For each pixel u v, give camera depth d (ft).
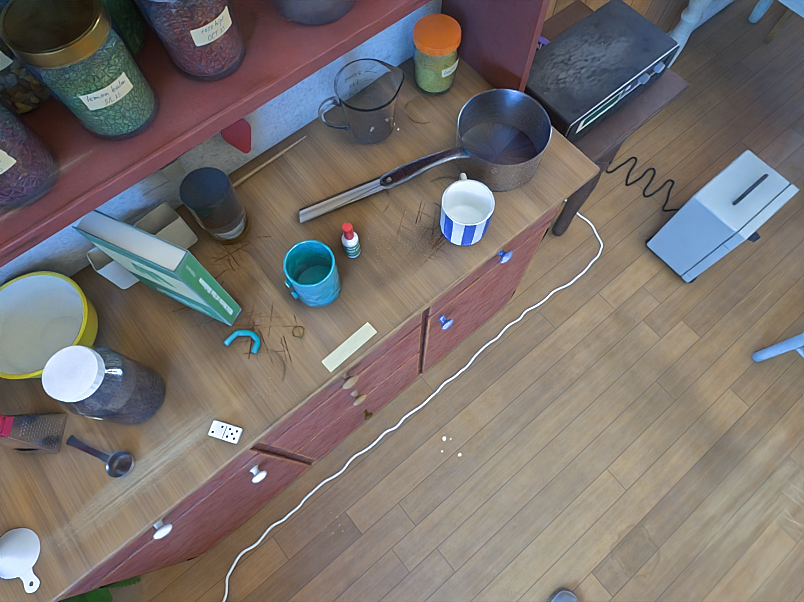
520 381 5.515
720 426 5.340
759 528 4.999
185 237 2.897
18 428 2.384
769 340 5.661
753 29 7.253
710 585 4.830
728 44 7.158
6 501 2.516
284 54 1.908
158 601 4.804
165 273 2.226
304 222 3.051
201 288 2.375
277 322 2.833
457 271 2.935
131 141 1.774
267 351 2.776
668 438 5.300
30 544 2.412
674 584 4.834
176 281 2.287
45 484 2.543
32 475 2.558
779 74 6.967
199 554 4.471
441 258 2.965
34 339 2.760
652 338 5.675
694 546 4.946
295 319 2.836
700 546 4.946
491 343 5.664
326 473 5.195
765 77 6.950
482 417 5.383
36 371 2.455
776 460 5.219
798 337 4.929
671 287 5.887
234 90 1.850
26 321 2.755
